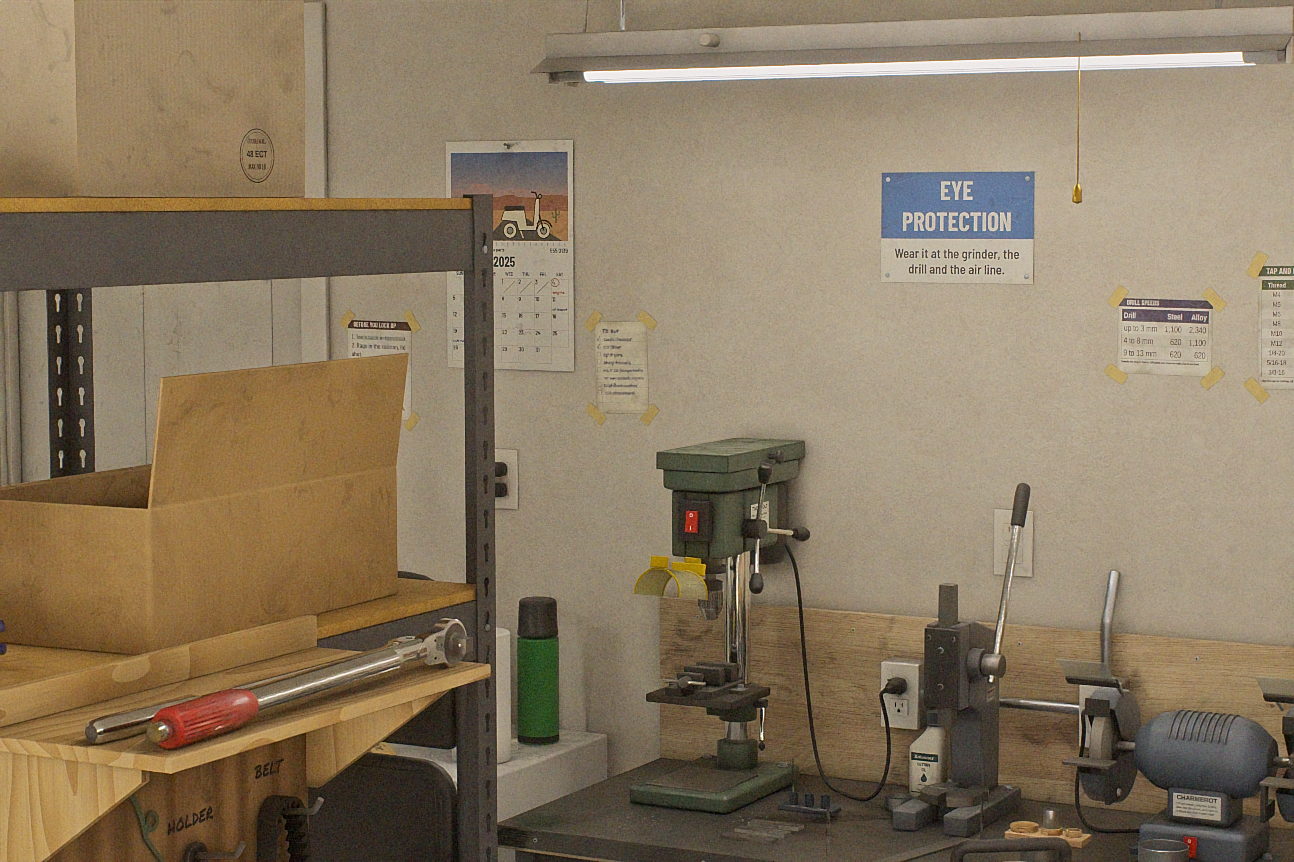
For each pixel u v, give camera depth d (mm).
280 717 2117
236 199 2464
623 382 4801
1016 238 4412
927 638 4244
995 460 4463
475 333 2838
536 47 4836
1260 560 4254
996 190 4422
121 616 2451
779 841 4174
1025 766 4456
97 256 2289
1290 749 3975
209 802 2318
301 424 2634
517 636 4957
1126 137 4307
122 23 2560
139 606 2440
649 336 4768
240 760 2355
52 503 2479
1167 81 4267
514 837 4278
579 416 4853
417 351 5016
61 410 3156
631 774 4664
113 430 5457
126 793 1995
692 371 4731
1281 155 4186
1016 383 4433
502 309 4912
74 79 2508
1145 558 4348
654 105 4726
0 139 2562
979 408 4469
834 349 4592
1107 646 4342
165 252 2371
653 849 4152
